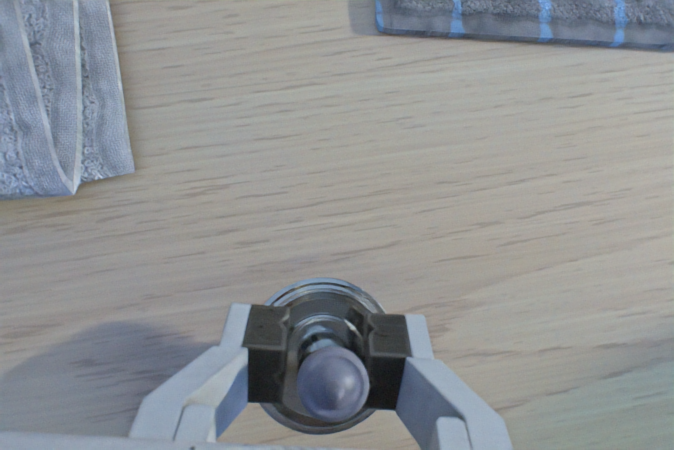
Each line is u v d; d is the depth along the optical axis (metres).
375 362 0.120
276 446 0.087
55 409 0.170
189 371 0.108
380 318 0.130
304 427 0.145
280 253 0.182
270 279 0.181
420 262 0.186
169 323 0.176
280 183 0.184
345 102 0.190
